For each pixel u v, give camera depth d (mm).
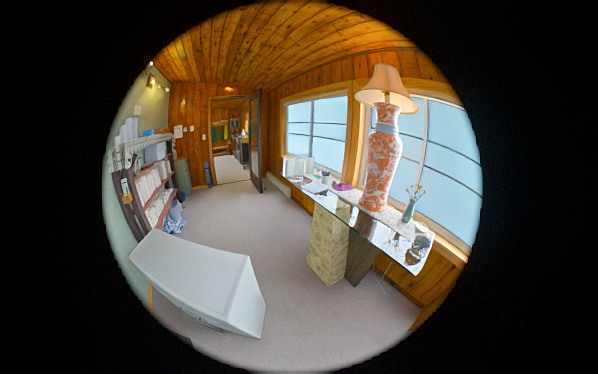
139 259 358
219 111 5783
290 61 1357
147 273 318
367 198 976
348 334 595
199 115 2403
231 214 2174
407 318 513
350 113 1212
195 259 517
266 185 3284
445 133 517
